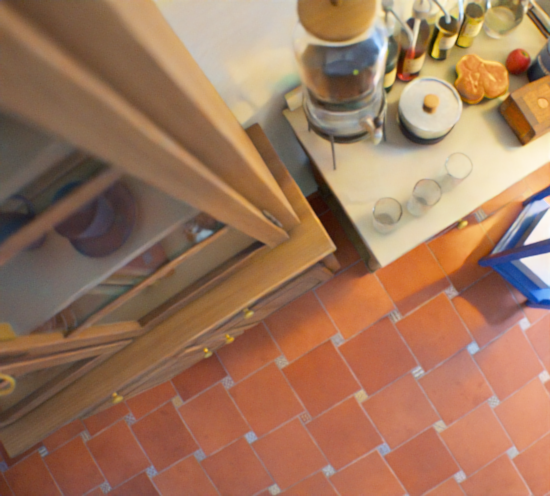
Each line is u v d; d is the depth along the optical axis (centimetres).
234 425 163.2
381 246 84.0
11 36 13.2
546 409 165.5
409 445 163.6
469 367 166.8
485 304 169.2
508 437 164.3
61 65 15.9
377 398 165.2
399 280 169.6
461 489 162.1
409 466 162.7
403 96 78.0
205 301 80.5
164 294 80.0
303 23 42.8
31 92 16.1
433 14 83.9
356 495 161.3
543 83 79.4
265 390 164.8
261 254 78.7
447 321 168.4
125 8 19.0
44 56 14.9
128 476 160.1
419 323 168.2
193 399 163.9
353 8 42.7
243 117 81.6
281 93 81.6
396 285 169.4
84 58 18.0
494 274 170.4
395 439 163.7
